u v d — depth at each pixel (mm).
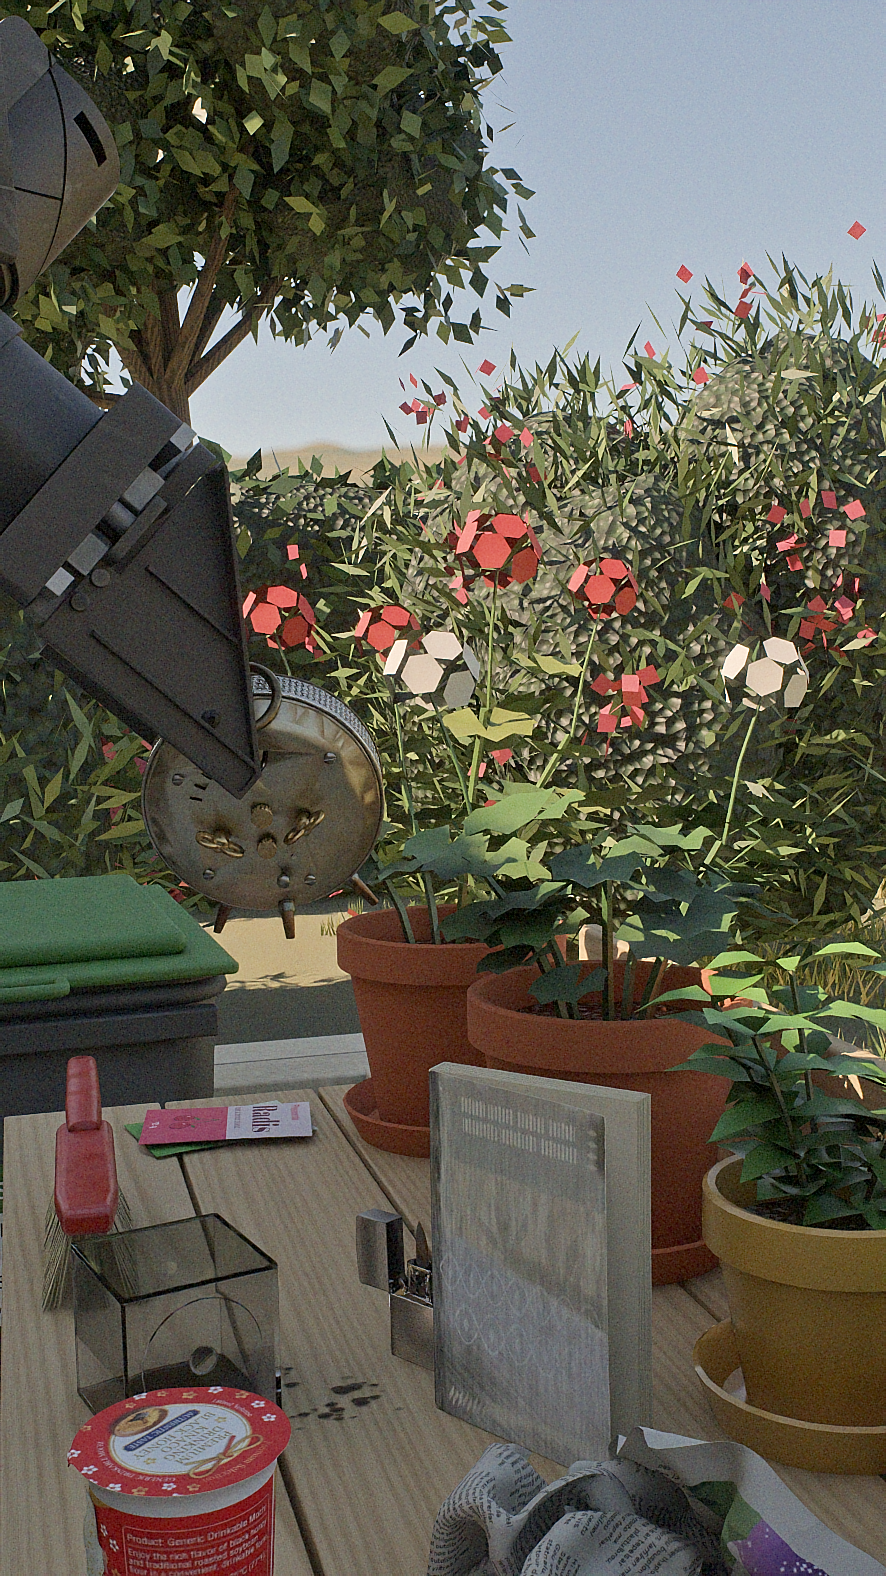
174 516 476
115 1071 1570
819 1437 669
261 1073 2275
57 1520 652
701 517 4724
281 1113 1183
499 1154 699
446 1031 1090
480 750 1040
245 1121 1163
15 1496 671
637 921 872
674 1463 518
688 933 807
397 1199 1022
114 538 484
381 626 1224
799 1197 696
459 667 890
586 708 4435
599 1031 849
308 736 500
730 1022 687
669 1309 846
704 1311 842
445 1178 725
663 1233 890
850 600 4837
